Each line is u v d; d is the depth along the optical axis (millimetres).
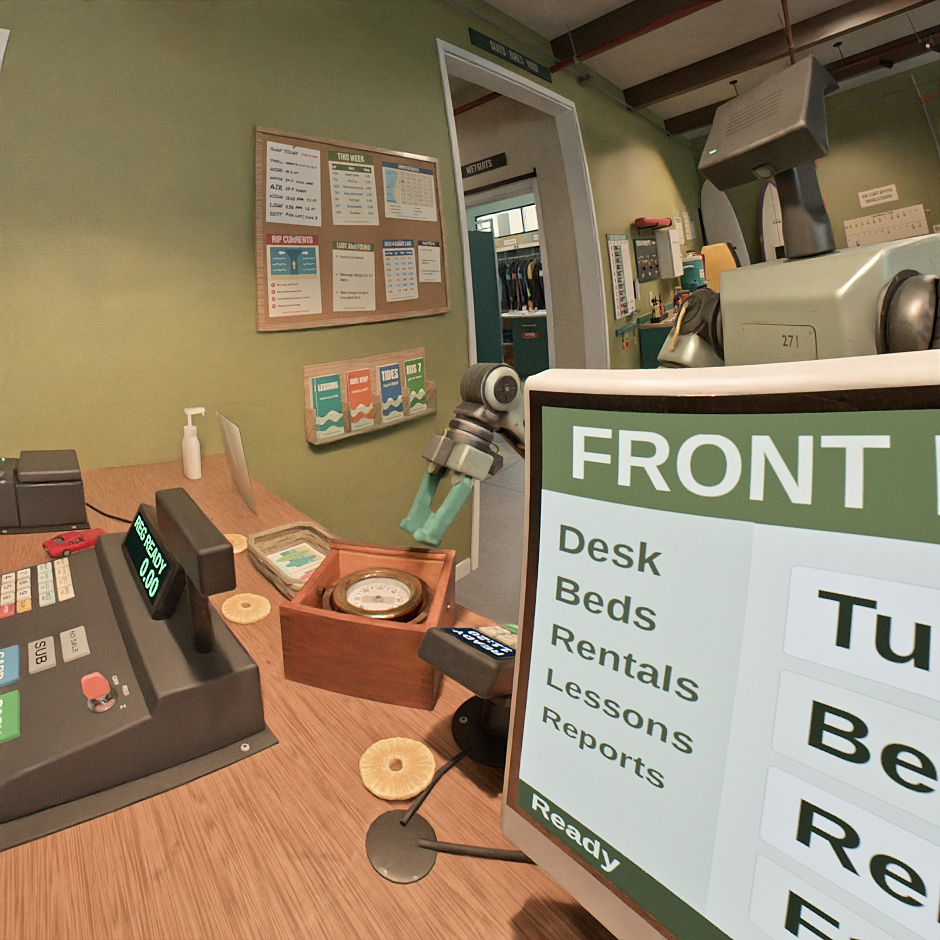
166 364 1197
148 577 399
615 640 123
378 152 1828
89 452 1006
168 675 265
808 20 2463
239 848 145
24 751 173
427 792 186
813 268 345
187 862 131
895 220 3092
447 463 486
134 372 1141
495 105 3723
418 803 176
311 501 1303
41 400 981
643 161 3923
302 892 116
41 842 125
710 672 87
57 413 994
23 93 1153
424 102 2102
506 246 8189
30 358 998
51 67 1216
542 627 153
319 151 1674
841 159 3765
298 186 1586
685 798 68
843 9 2198
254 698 274
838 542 73
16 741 181
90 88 1272
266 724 272
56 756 174
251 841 151
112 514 753
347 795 192
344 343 1540
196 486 948
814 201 391
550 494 176
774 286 396
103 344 1117
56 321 1064
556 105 3002
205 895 111
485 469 468
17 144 1115
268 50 1677
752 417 113
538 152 3320
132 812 163
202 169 1418
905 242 260
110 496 839
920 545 53
